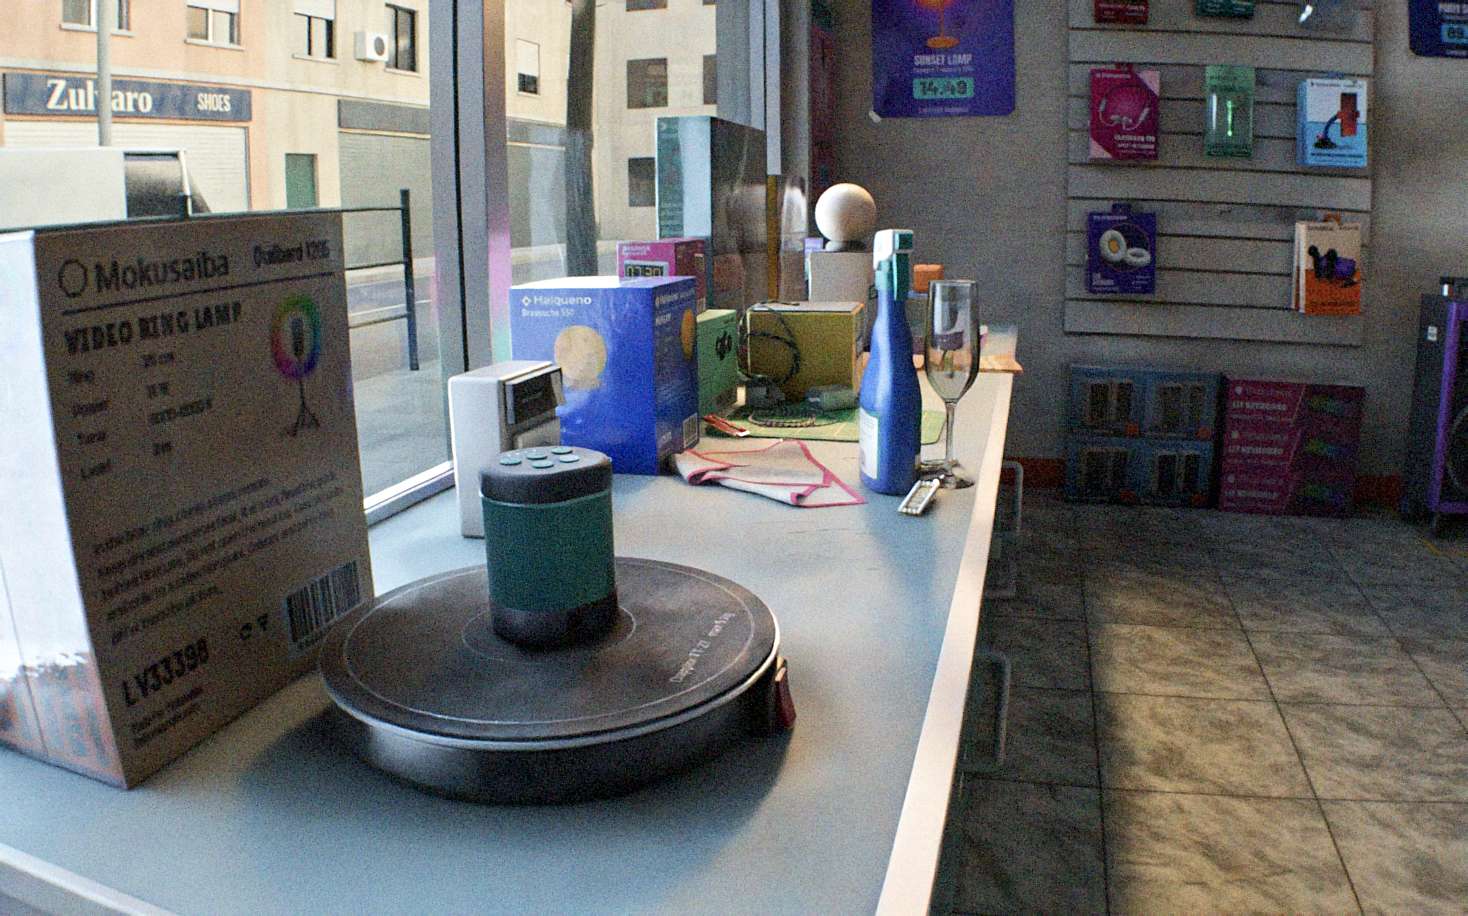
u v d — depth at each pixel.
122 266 0.480
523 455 0.609
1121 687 1.801
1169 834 1.343
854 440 1.298
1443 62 2.540
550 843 0.471
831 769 0.539
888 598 0.781
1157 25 2.731
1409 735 1.543
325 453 0.664
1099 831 1.364
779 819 0.493
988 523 0.960
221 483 0.567
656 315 1.117
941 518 0.980
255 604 0.599
